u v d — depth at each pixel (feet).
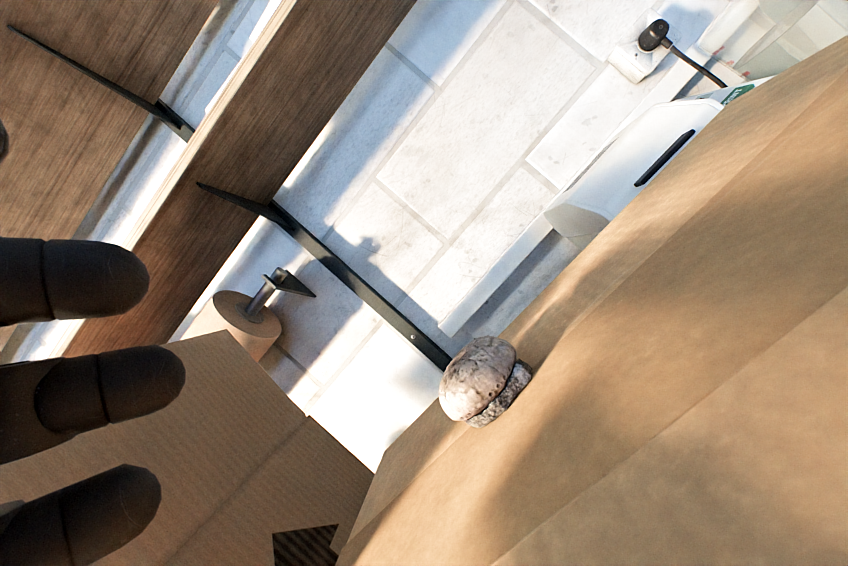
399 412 2.442
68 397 0.305
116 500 0.310
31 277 0.268
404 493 0.505
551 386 0.374
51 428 0.303
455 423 0.547
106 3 1.752
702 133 0.582
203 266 2.178
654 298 0.333
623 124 1.970
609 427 0.256
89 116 2.043
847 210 0.221
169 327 2.365
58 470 0.596
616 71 2.029
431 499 0.416
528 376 0.426
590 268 0.553
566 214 1.536
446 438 0.531
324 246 2.312
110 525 0.302
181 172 1.543
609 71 2.034
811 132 0.318
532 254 2.207
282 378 2.535
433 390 2.392
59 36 1.699
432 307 2.329
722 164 0.429
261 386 1.188
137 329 2.091
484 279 2.169
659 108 1.283
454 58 2.133
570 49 2.049
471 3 2.087
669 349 0.264
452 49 2.129
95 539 0.295
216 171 1.698
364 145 2.265
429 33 2.136
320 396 2.514
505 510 0.285
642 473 0.207
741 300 0.240
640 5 1.974
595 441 0.257
